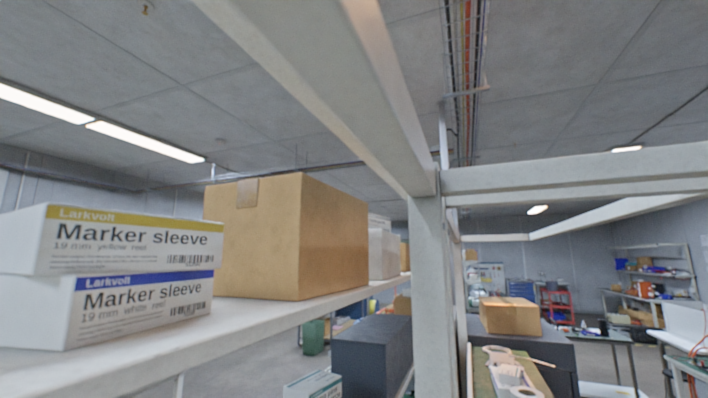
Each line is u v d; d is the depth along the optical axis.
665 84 2.233
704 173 0.276
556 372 1.354
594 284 8.348
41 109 2.467
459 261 1.459
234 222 0.463
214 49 1.833
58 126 2.881
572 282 8.540
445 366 0.314
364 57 0.107
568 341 1.385
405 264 1.166
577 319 7.557
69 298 0.193
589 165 0.303
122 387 0.163
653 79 2.169
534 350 1.399
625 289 7.262
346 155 3.742
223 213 0.477
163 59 1.922
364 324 0.899
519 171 0.326
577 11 1.564
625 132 3.089
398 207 7.646
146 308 0.245
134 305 0.235
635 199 0.510
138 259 0.240
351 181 5.017
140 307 0.240
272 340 5.783
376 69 0.118
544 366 1.374
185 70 2.035
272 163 4.042
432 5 1.521
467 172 0.346
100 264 0.218
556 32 1.709
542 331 1.573
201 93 2.320
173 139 3.210
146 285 0.246
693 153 0.274
